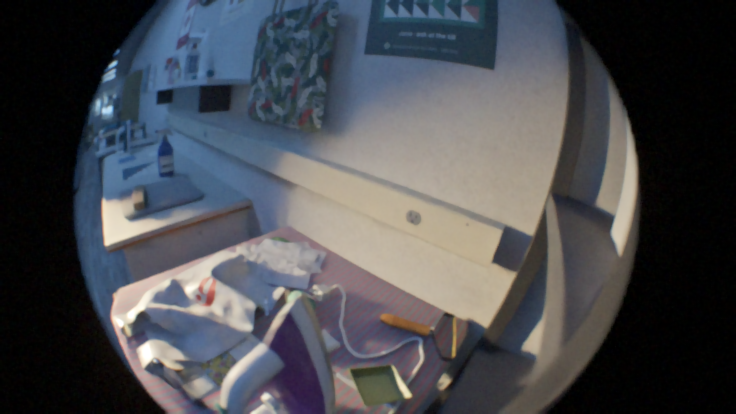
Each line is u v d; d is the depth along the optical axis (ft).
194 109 4.054
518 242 1.509
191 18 3.898
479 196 1.620
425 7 1.468
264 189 3.046
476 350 1.659
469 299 1.805
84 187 8.045
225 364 1.212
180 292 1.604
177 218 2.540
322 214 2.532
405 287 2.141
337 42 1.979
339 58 2.009
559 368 0.212
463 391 1.317
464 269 1.788
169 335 1.245
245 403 0.617
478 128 1.521
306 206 2.646
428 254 1.945
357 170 2.155
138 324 1.184
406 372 1.378
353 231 2.344
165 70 4.150
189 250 2.829
